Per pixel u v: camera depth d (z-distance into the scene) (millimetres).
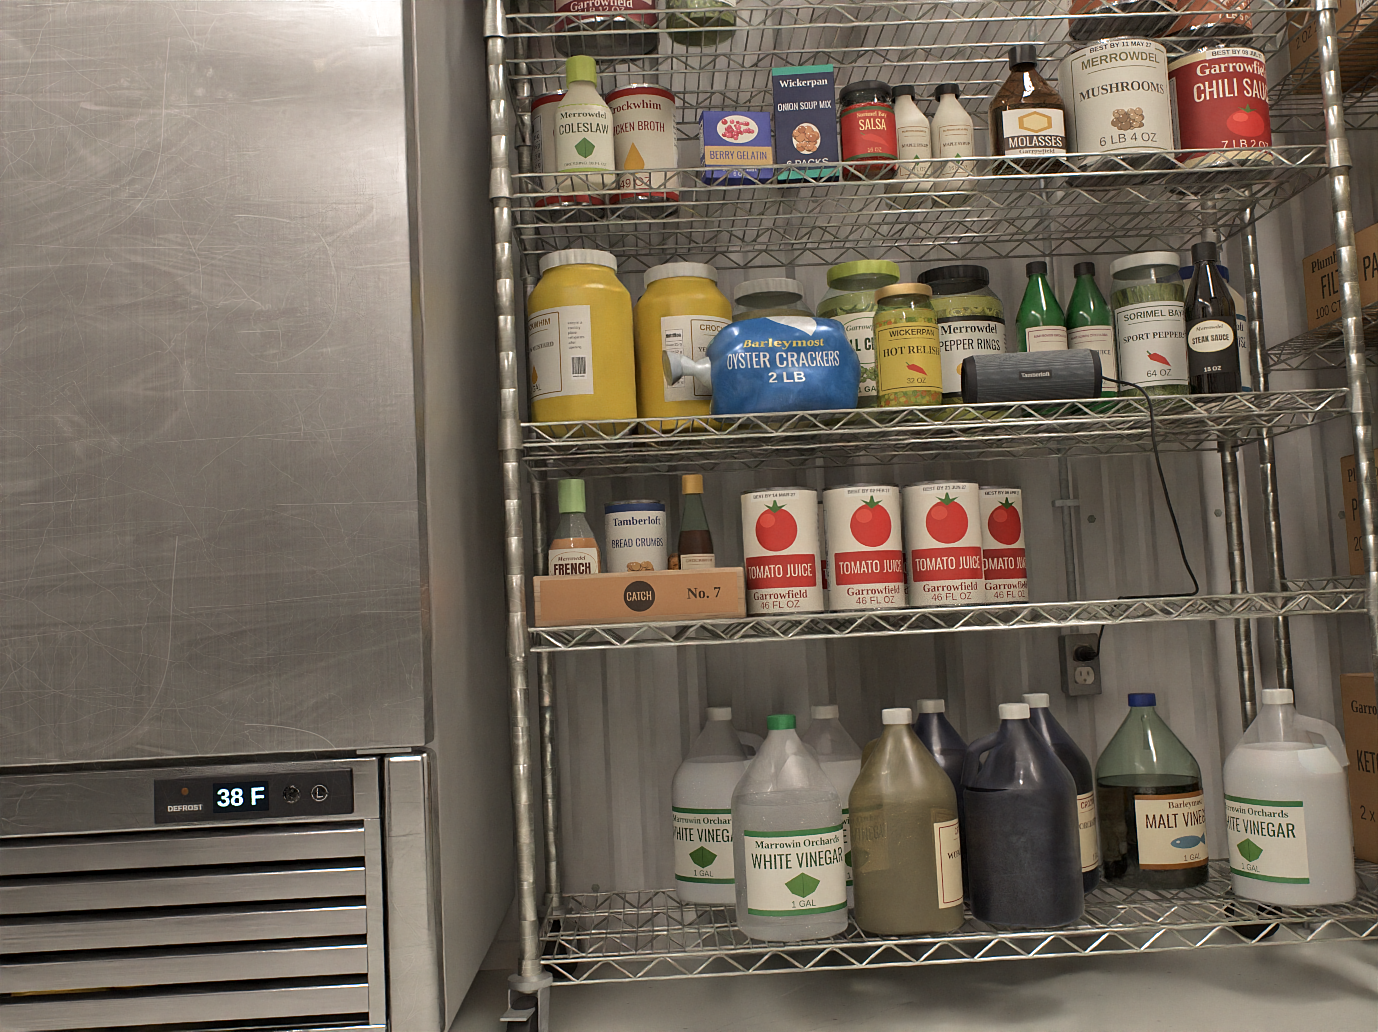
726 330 1854
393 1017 1424
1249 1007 1852
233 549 1453
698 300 1943
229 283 1477
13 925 1422
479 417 2021
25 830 1430
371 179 1492
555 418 1840
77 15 1497
